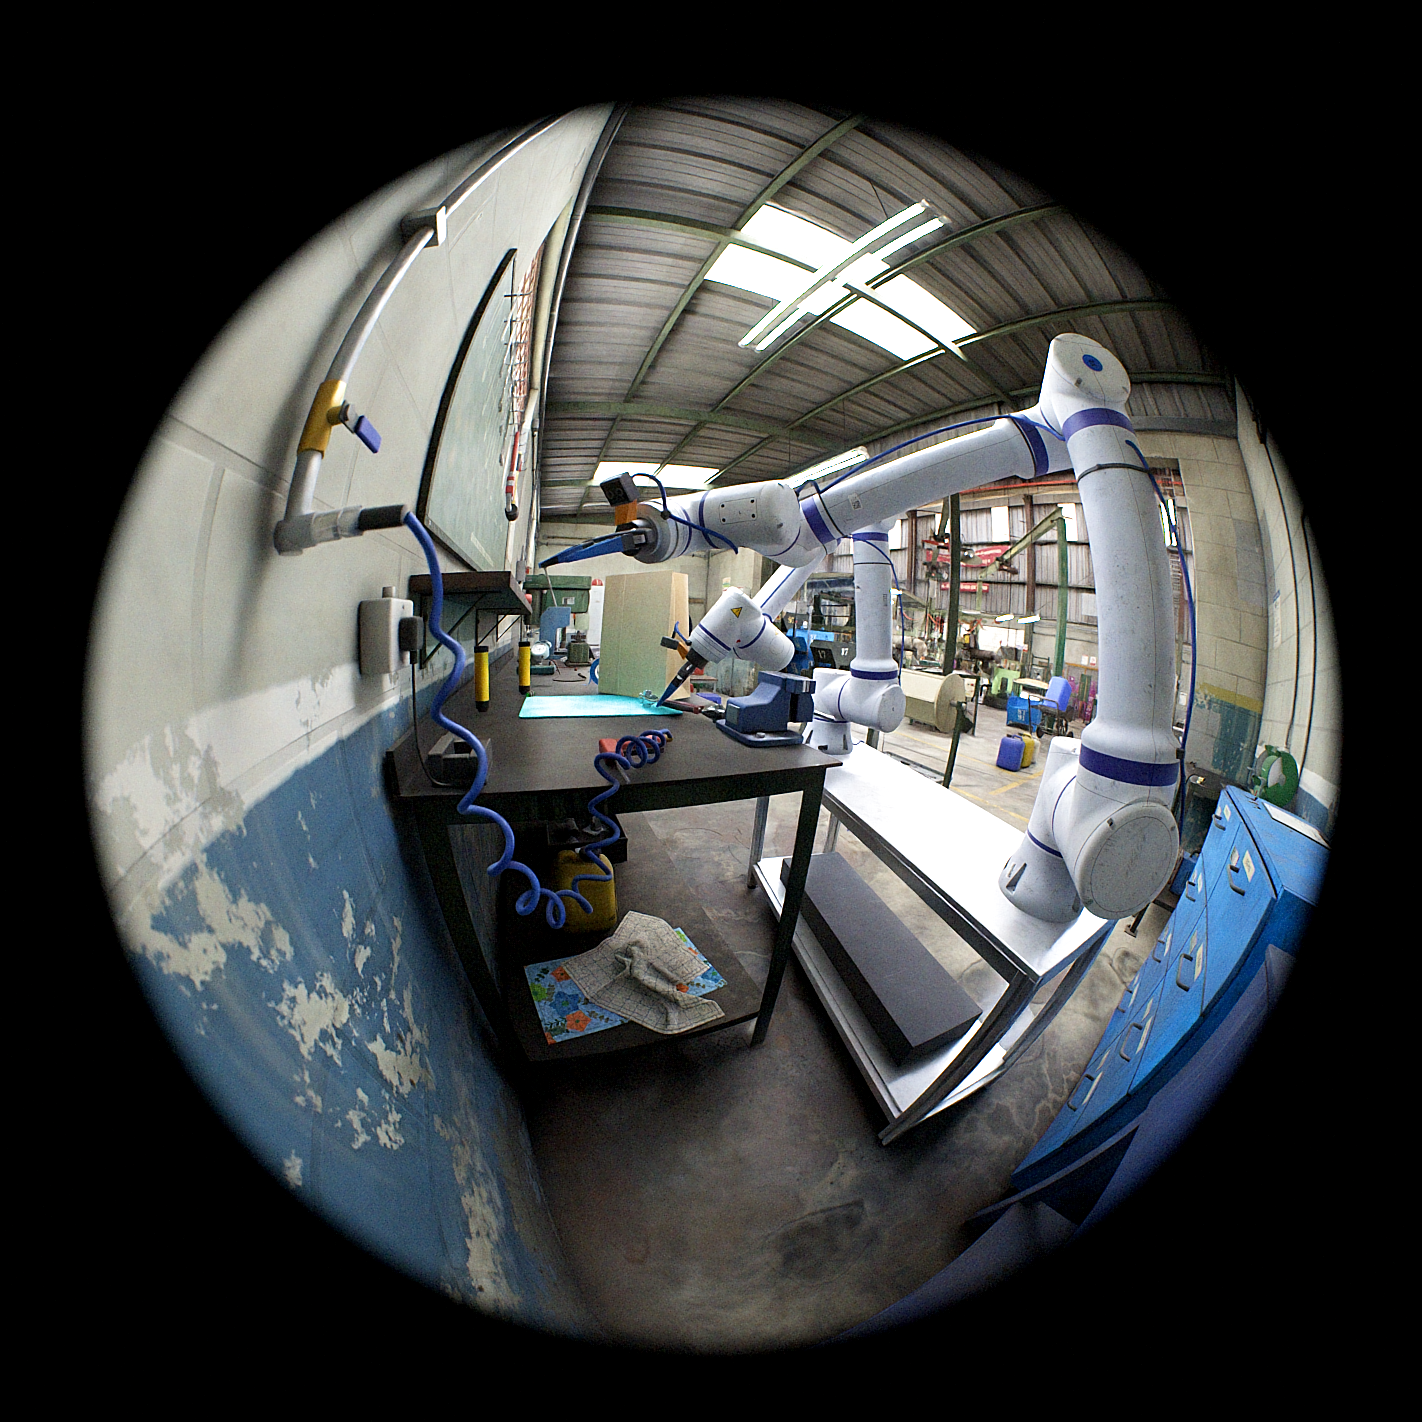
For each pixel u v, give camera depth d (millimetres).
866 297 1104
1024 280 543
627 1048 687
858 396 2516
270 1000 83
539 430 2449
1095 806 303
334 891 217
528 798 487
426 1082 238
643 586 1071
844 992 925
